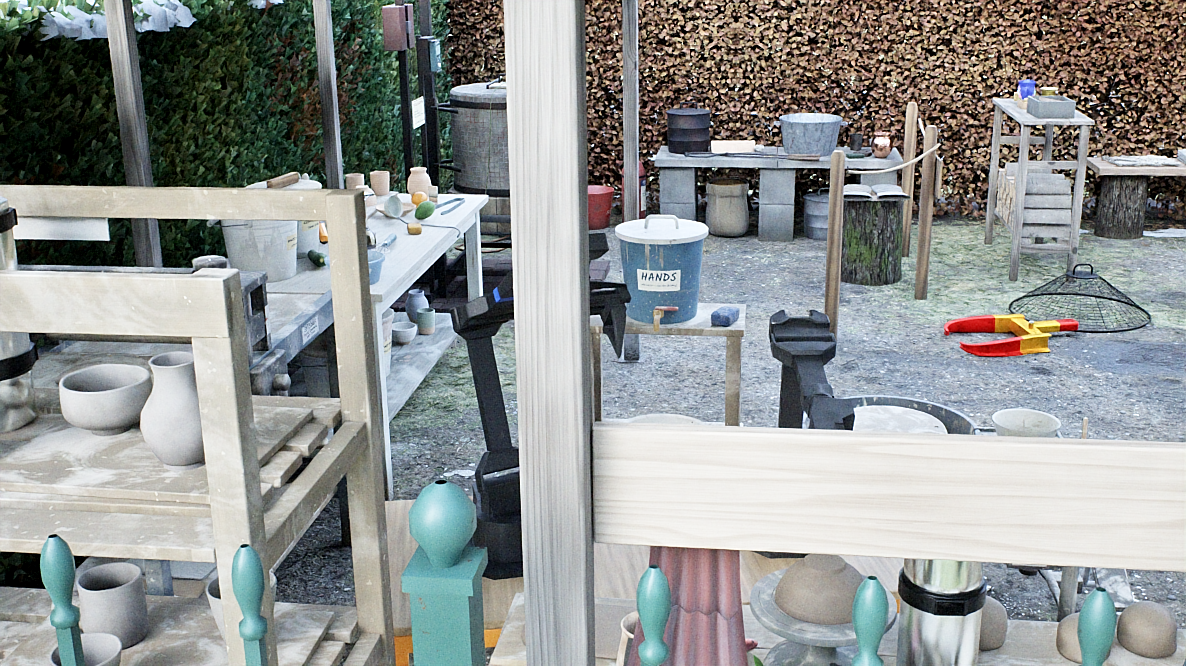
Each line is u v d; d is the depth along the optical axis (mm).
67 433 1576
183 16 4506
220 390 1243
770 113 8293
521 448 1147
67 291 1232
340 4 6239
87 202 1665
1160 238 7788
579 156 1070
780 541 1183
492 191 6402
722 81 8292
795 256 7490
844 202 6847
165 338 3201
